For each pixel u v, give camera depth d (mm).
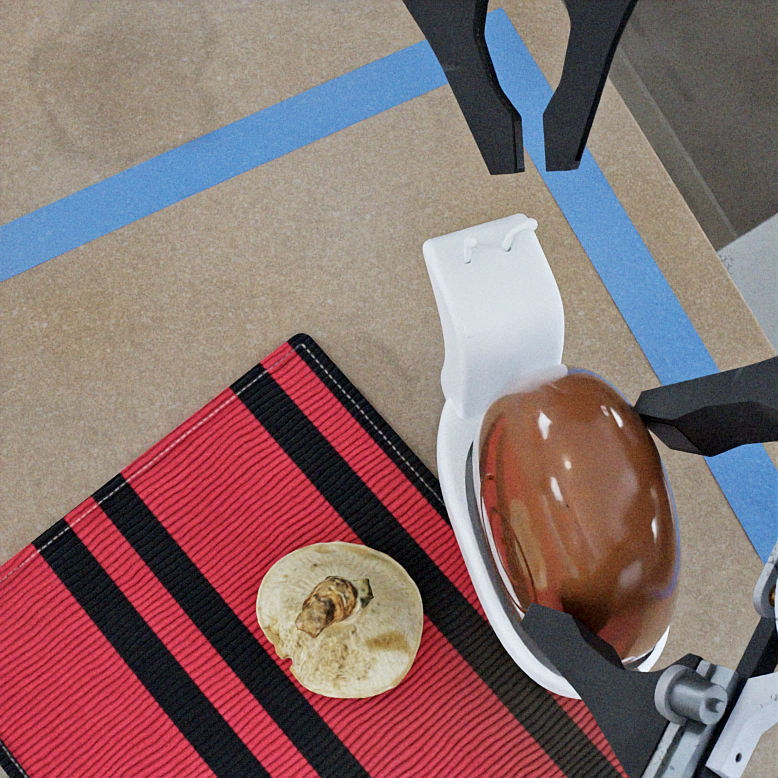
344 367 670
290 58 720
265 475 651
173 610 632
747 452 655
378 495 647
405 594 626
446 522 643
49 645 628
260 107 712
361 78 716
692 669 484
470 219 692
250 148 705
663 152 1664
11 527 649
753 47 1706
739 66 1698
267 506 646
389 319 677
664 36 1712
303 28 726
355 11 728
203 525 644
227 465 652
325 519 644
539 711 617
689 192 1649
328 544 636
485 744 613
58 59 723
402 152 703
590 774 608
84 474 656
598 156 701
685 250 686
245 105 713
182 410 665
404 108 711
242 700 620
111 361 673
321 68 718
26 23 729
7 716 619
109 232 693
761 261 1105
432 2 573
